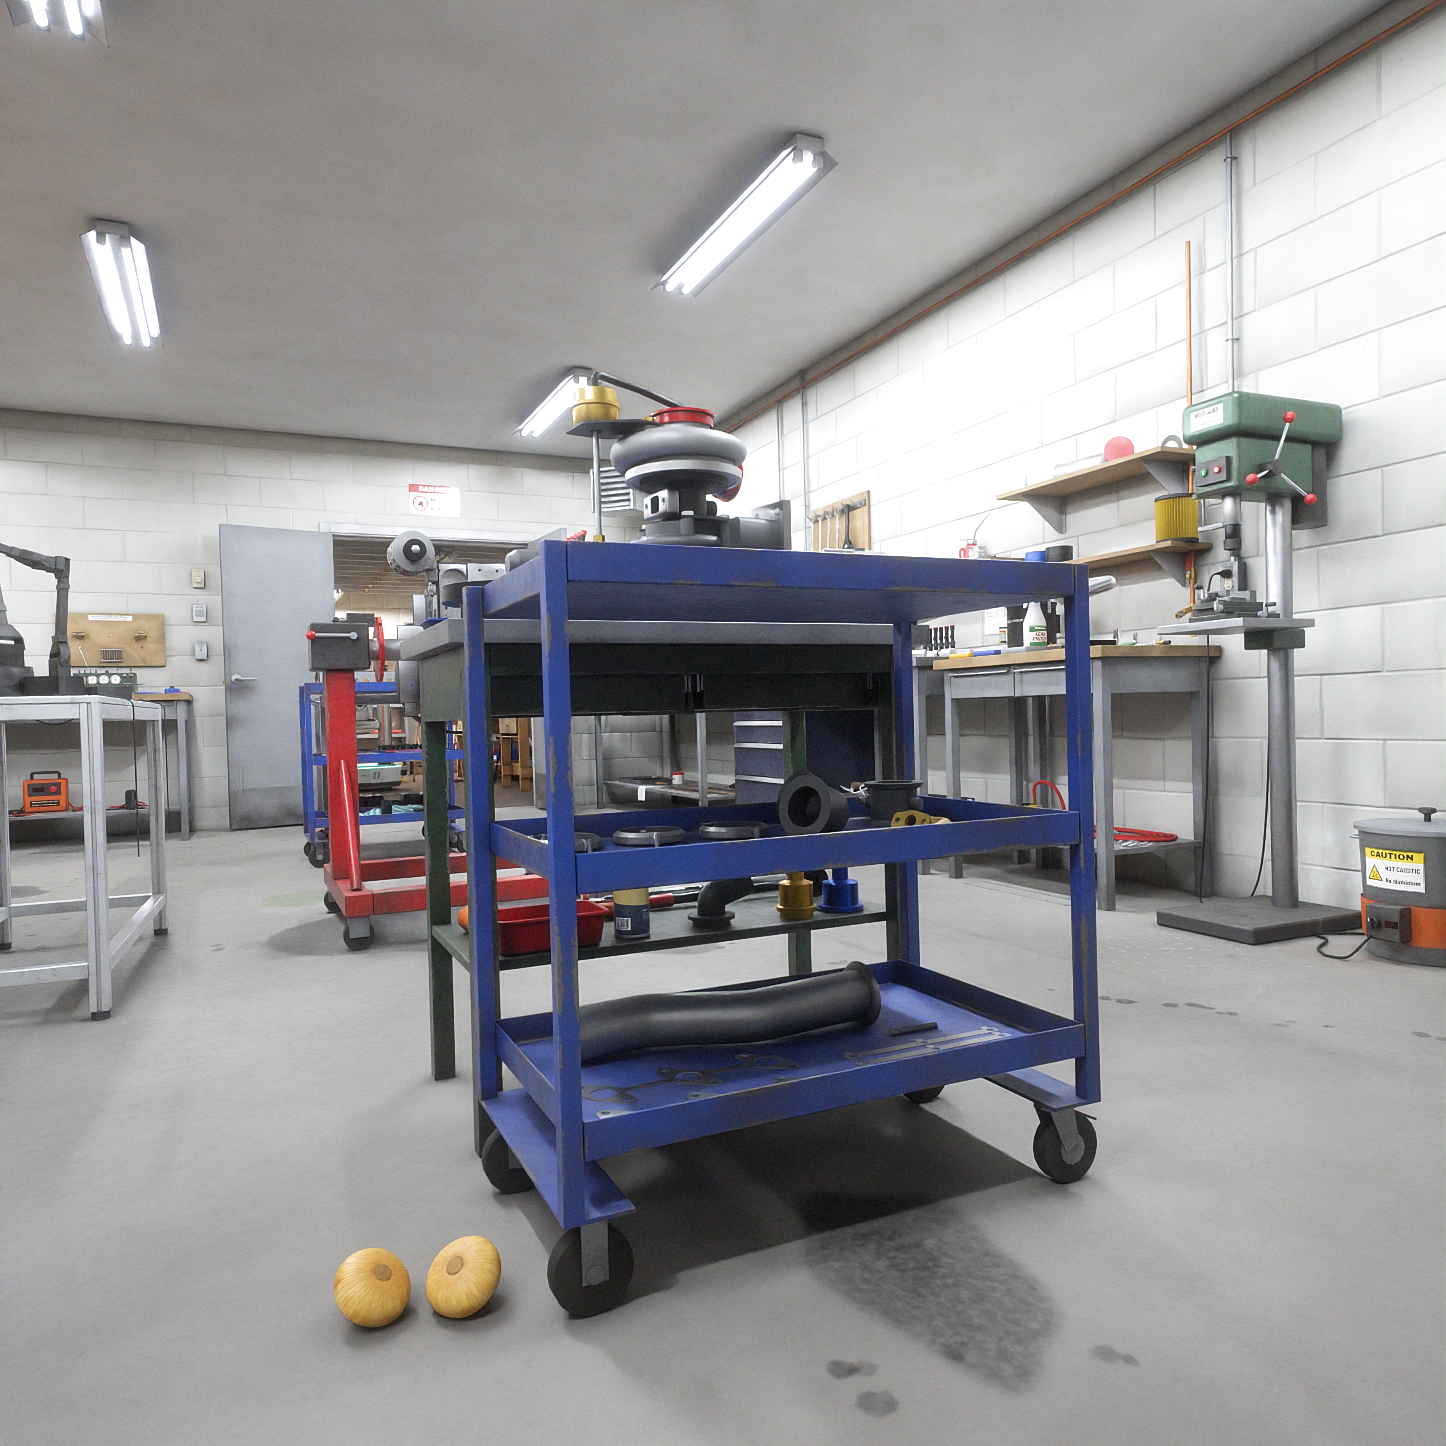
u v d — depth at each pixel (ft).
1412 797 10.149
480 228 14.127
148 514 22.635
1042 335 14.451
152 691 22.673
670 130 11.894
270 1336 3.939
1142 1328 3.837
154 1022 8.154
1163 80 11.258
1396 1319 3.870
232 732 22.653
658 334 18.193
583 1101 4.414
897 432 17.594
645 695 6.043
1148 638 12.944
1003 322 15.153
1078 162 12.872
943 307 16.401
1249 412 9.933
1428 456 9.939
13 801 21.640
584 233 14.343
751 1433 3.333
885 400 17.883
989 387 15.468
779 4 9.859
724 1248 4.467
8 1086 6.806
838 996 5.199
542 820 5.279
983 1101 6.036
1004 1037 5.110
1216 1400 3.443
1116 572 13.378
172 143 11.952
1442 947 8.726
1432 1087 6.114
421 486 25.019
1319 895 11.036
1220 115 11.848
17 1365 3.828
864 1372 3.619
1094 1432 3.304
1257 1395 3.465
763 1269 4.292
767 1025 4.994
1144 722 13.042
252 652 22.902
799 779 5.278
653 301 16.743
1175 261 12.436
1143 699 13.044
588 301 16.675
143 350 18.409
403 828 22.247
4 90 10.943
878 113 11.680
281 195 13.148
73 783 22.080
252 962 10.097
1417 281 9.980
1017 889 12.890
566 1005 3.818
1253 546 11.605
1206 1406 3.415
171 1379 3.708
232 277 15.501
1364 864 9.256
